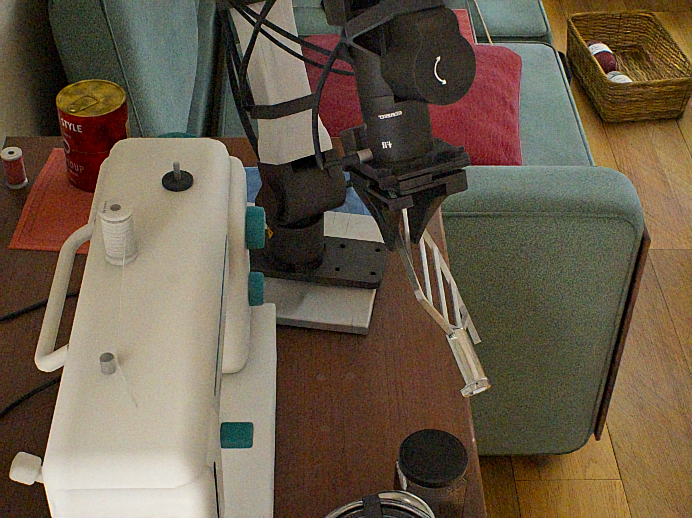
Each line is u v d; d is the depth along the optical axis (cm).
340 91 194.1
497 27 236.4
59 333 122.0
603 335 179.8
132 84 167.7
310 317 122.8
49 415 113.4
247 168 144.9
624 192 167.5
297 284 126.7
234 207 95.9
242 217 96.6
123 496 72.7
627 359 228.4
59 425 74.9
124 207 84.6
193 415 75.8
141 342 80.4
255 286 104.2
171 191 93.5
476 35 235.2
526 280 170.1
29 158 145.5
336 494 107.0
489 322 175.7
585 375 184.8
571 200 165.5
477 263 168.1
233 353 104.0
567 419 191.4
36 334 121.8
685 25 330.5
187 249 88.1
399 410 115.0
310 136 117.6
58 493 72.8
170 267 86.5
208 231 90.2
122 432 74.2
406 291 128.4
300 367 119.2
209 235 89.9
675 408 218.9
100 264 86.7
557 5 337.7
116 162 96.7
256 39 114.2
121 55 164.2
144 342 80.4
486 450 196.1
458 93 89.9
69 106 135.0
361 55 94.5
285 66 115.3
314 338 122.4
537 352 180.3
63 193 140.2
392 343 122.2
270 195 118.9
